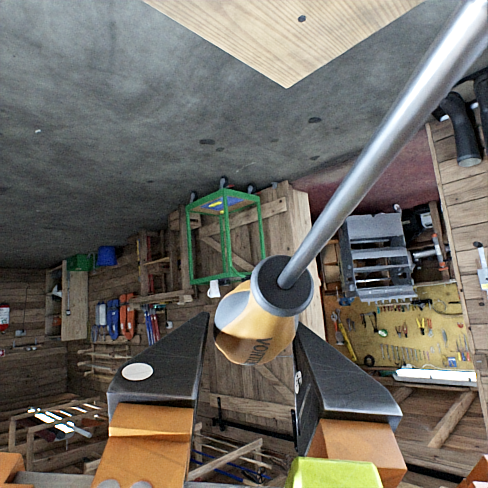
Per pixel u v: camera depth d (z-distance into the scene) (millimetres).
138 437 98
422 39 1478
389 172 3028
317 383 118
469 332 1955
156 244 4432
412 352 4572
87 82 1557
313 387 118
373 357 4921
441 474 1965
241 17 221
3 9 1171
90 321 5739
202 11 215
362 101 1902
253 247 3164
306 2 215
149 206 3368
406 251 3934
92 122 1871
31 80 1514
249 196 2887
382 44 1486
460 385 3665
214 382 3402
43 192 2780
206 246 3649
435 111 2069
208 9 213
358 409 108
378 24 237
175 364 118
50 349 6195
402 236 3990
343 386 118
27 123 1827
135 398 103
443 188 2111
